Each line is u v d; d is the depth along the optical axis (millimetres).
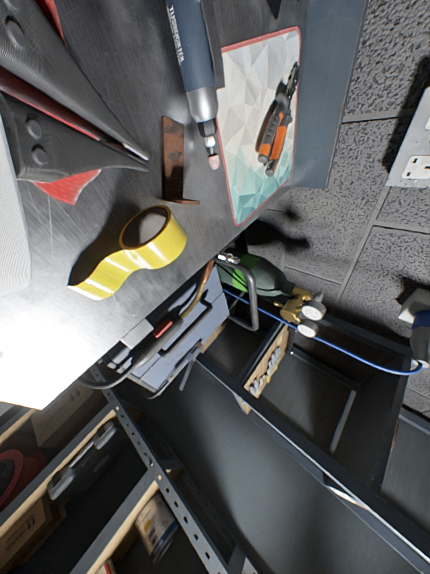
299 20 318
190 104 222
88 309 238
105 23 158
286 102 335
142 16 173
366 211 475
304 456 812
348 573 644
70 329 231
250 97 300
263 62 293
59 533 850
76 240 201
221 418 1020
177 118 231
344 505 742
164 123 218
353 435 704
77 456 818
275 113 334
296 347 1181
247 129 321
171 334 458
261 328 1329
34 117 54
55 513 775
